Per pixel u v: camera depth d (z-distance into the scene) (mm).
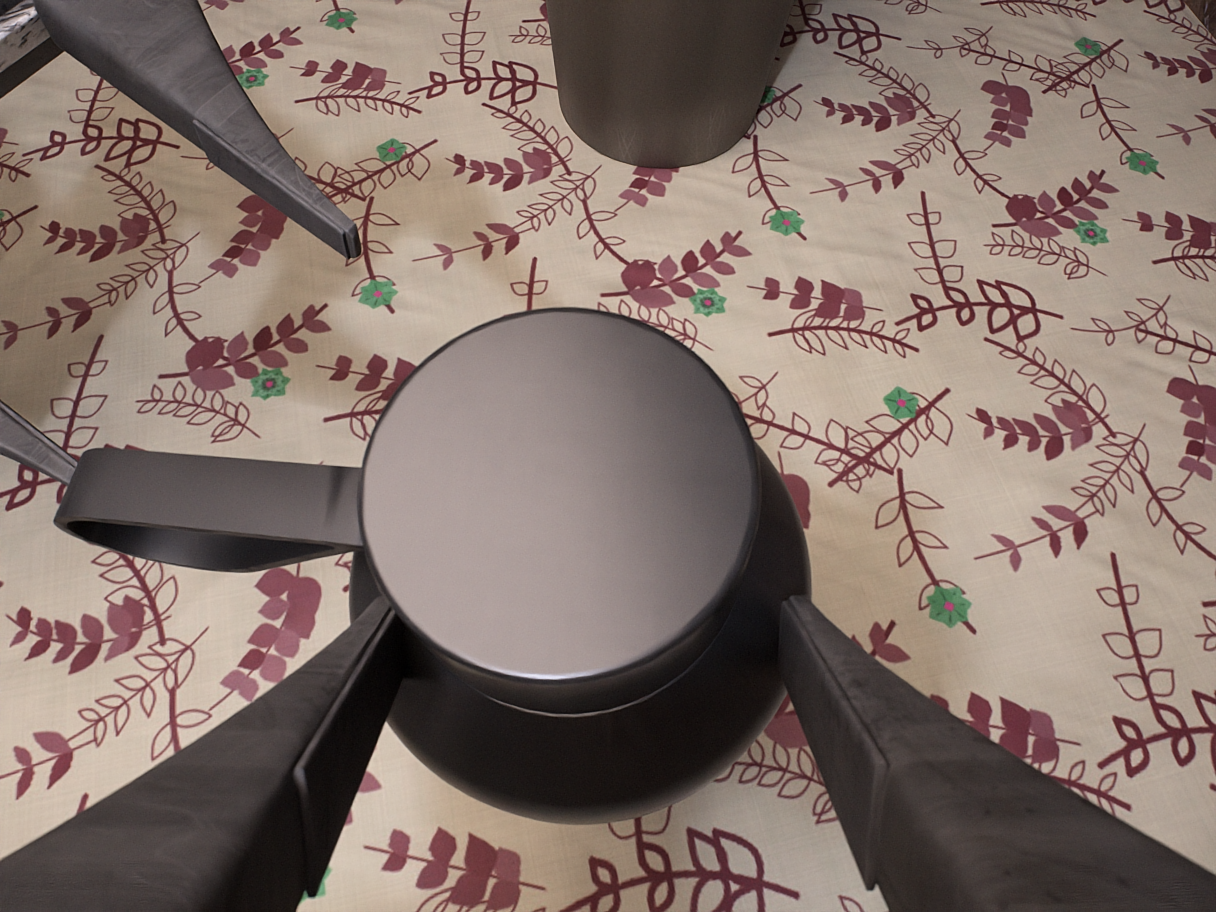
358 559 159
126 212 657
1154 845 80
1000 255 654
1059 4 795
